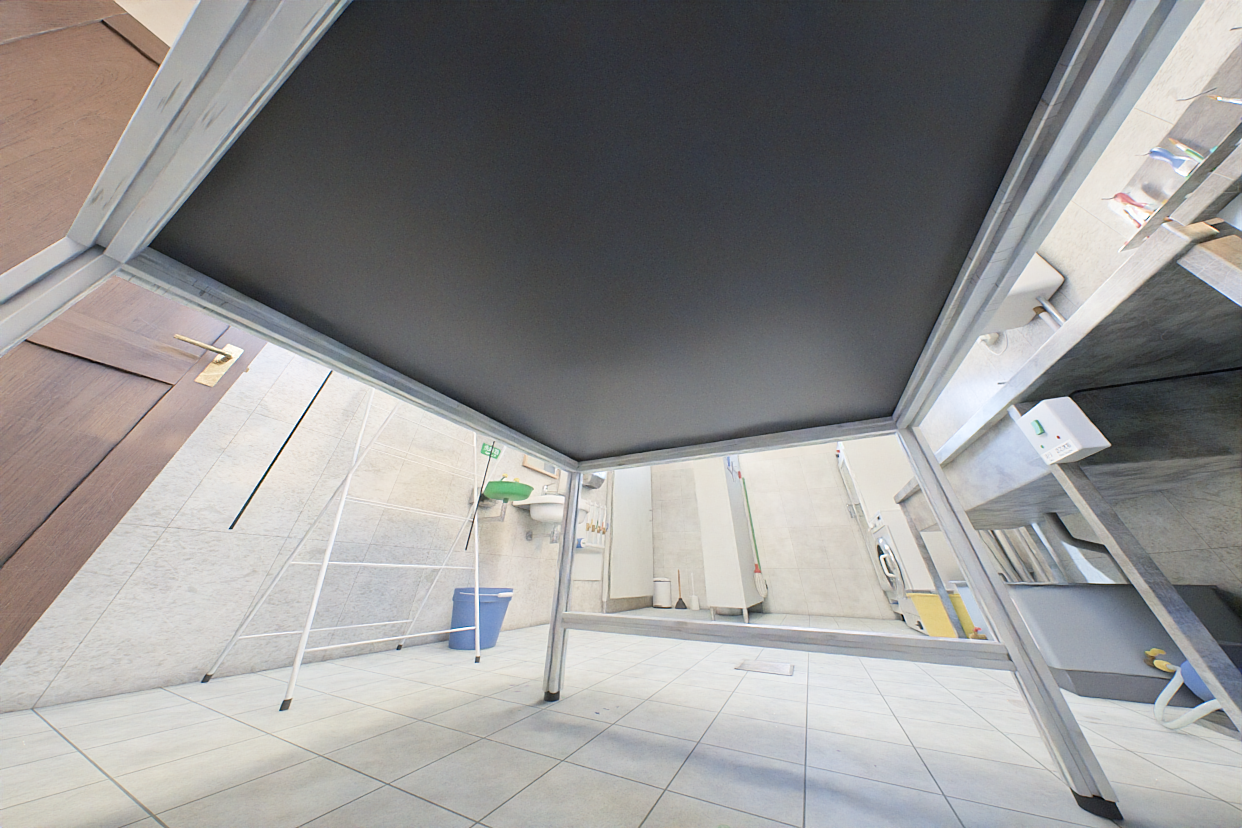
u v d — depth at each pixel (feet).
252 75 0.856
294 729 2.312
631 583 10.899
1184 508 3.554
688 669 4.028
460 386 2.514
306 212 1.315
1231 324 2.121
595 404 2.739
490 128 1.058
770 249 1.428
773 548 11.962
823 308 1.731
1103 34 0.789
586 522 9.875
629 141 1.083
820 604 10.628
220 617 3.473
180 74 0.857
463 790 1.694
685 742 2.233
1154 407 2.705
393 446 5.439
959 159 1.113
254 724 2.375
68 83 3.120
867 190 1.206
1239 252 1.478
